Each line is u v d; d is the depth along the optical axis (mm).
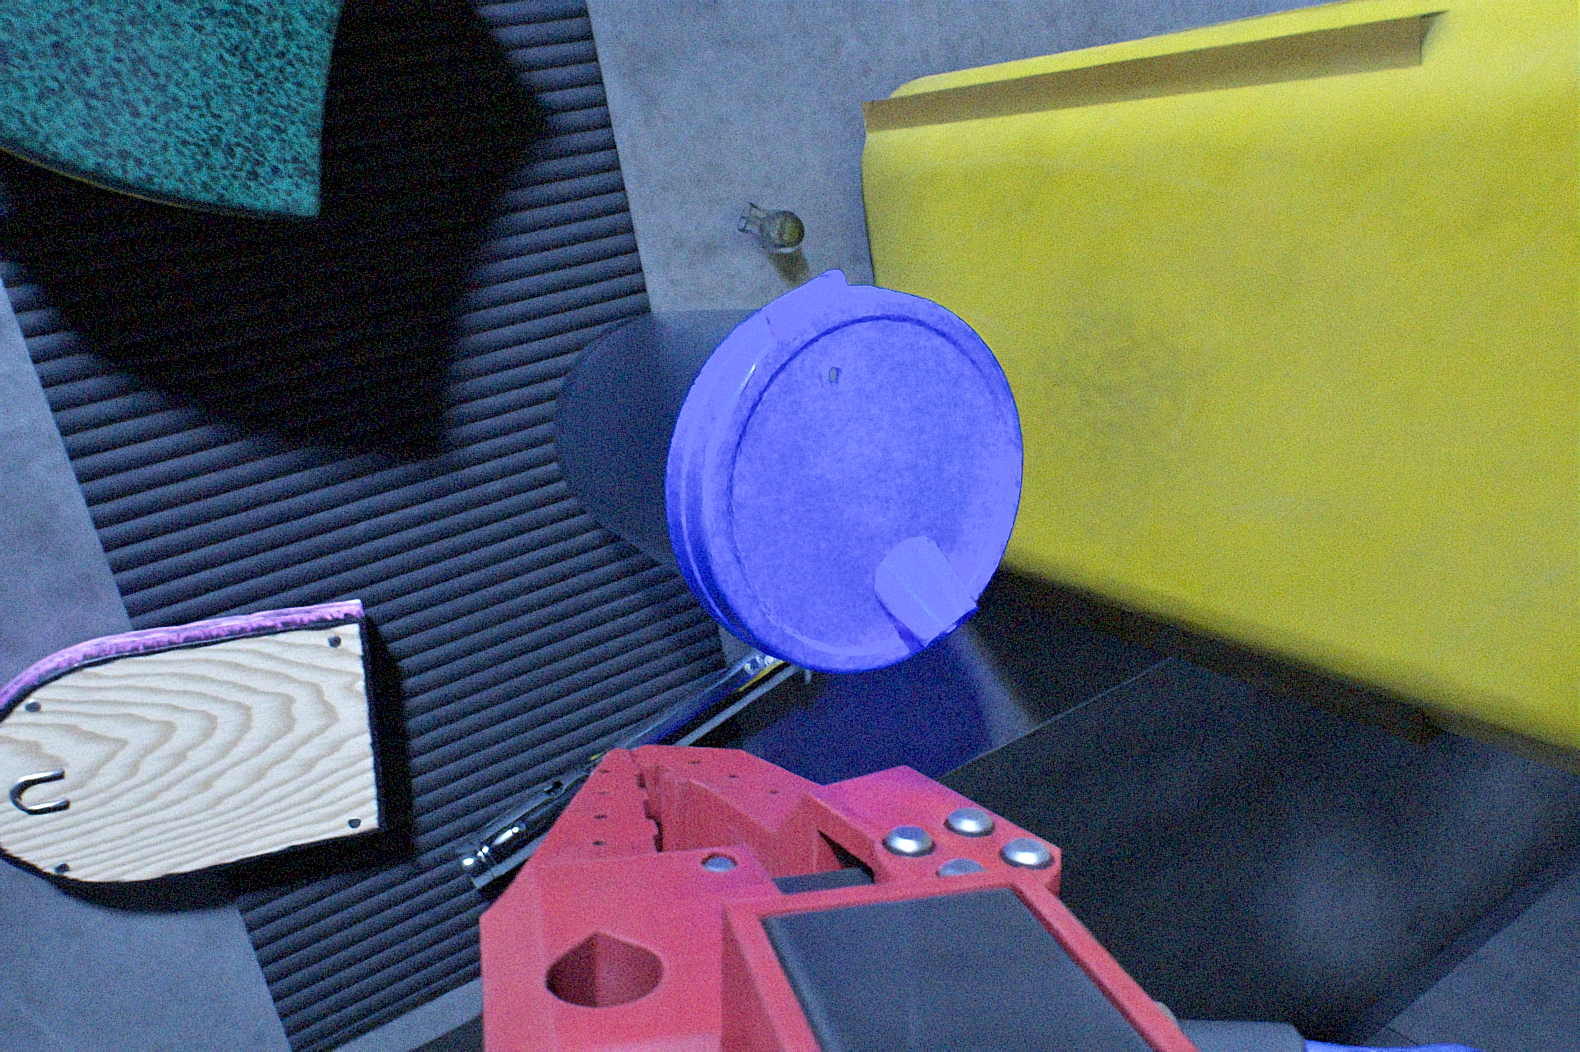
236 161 198
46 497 243
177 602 256
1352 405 223
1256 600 256
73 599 249
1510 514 204
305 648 256
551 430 293
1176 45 248
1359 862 2140
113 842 247
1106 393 274
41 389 239
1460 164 194
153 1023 273
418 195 267
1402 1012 2235
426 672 288
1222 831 1907
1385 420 218
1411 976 2311
